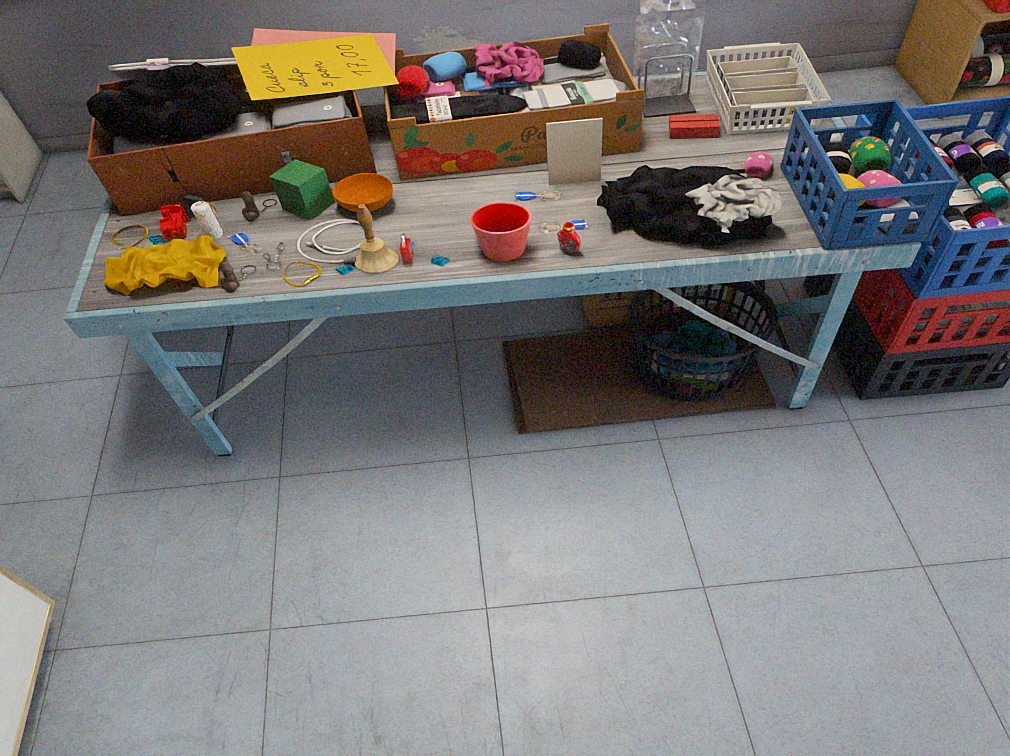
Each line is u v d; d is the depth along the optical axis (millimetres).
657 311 2364
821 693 1701
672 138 1905
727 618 1818
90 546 2058
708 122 1882
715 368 2156
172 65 1845
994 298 1846
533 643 1814
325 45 1904
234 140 1758
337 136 1793
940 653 1735
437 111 1812
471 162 1858
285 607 1913
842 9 2981
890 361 2028
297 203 1787
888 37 3091
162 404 2343
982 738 1623
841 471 2037
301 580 1954
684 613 1832
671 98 2002
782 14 2979
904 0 2970
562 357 2326
